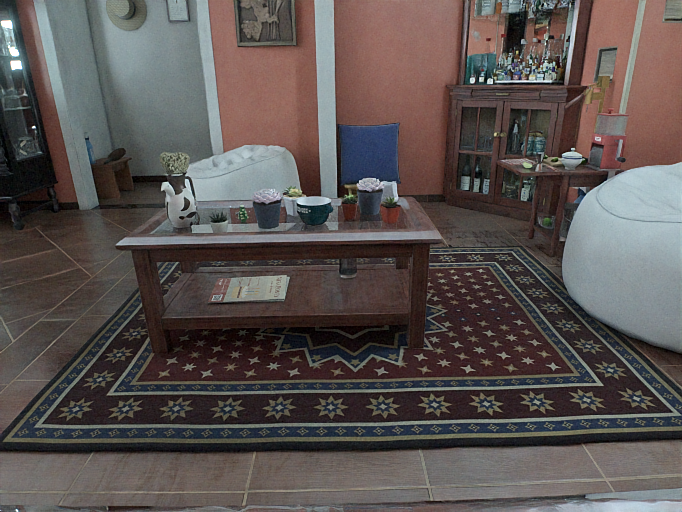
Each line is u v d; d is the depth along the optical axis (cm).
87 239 272.7
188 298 163.0
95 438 115.7
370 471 106.2
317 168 332.0
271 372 143.0
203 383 138.0
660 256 139.4
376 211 160.2
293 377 140.4
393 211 148.0
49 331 169.3
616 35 221.2
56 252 251.7
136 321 174.9
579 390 131.5
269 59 303.3
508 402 127.5
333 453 111.7
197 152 423.8
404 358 149.1
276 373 142.4
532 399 128.4
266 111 316.1
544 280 204.2
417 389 133.9
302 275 181.0
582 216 175.4
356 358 149.6
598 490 99.2
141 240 136.2
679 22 204.6
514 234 268.5
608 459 107.5
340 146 318.7
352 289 168.0
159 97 404.5
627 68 213.2
